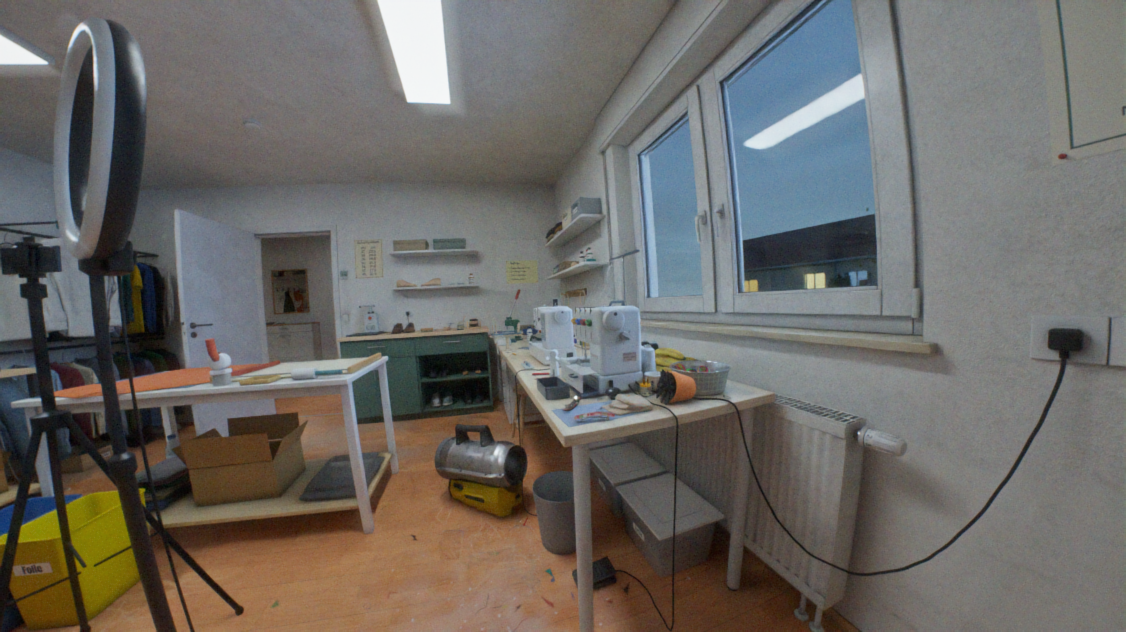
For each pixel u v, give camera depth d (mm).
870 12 672
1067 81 368
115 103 352
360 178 2898
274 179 2646
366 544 1224
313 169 2574
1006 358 471
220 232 2295
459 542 1259
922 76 544
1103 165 349
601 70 1691
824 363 832
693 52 1217
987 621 476
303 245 4620
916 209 663
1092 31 337
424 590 1002
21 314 1461
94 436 1774
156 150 1889
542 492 1331
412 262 3179
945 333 560
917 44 542
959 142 507
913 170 658
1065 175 386
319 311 4735
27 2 835
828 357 820
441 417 2935
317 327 4666
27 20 891
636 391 1004
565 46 1497
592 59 1599
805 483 781
